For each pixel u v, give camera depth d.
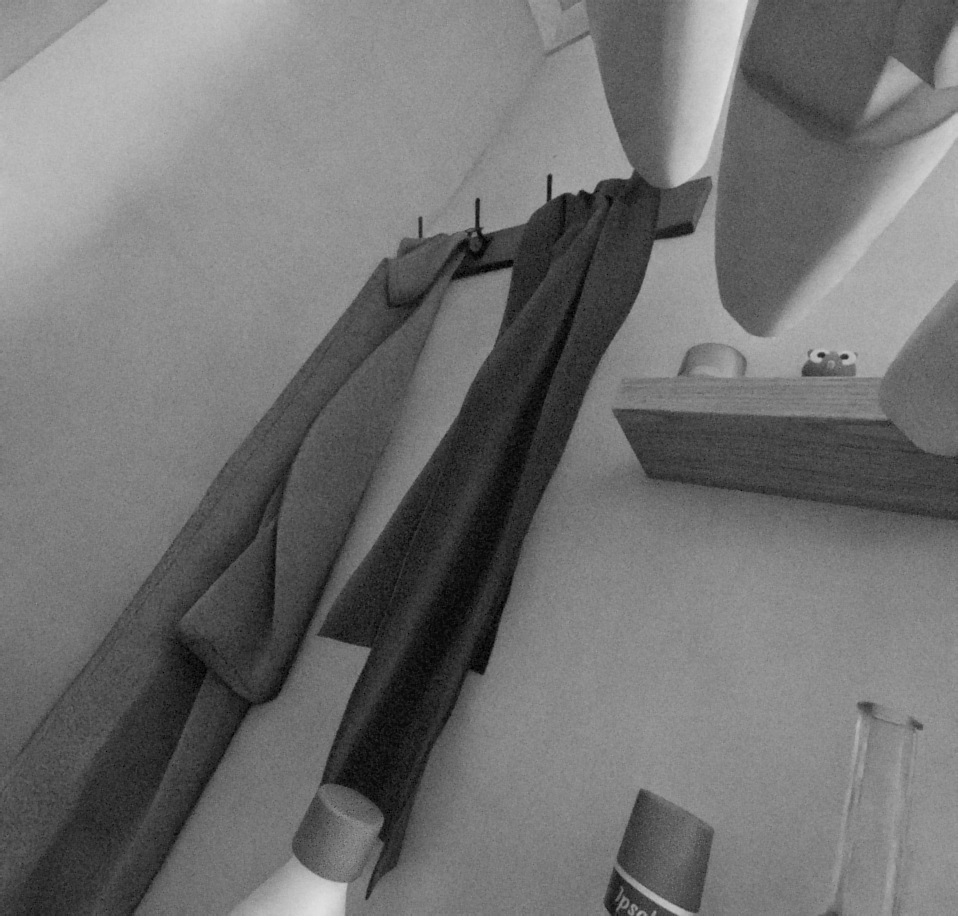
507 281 0.845
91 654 0.756
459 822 0.409
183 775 0.541
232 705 0.574
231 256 0.840
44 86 0.643
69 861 0.522
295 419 0.664
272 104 0.862
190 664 0.590
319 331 0.981
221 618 0.544
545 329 0.539
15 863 0.451
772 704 0.343
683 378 0.385
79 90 0.669
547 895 0.351
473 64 1.207
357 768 0.465
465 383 0.746
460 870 0.389
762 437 0.354
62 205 0.670
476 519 0.522
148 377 0.770
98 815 0.537
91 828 0.534
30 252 0.652
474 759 0.431
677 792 0.344
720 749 0.344
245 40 0.817
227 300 0.844
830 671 0.336
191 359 0.813
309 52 0.900
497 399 0.501
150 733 0.567
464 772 0.429
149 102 0.729
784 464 0.371
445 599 0.508
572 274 0.567
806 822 0.303
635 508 0.481
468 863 0.389
